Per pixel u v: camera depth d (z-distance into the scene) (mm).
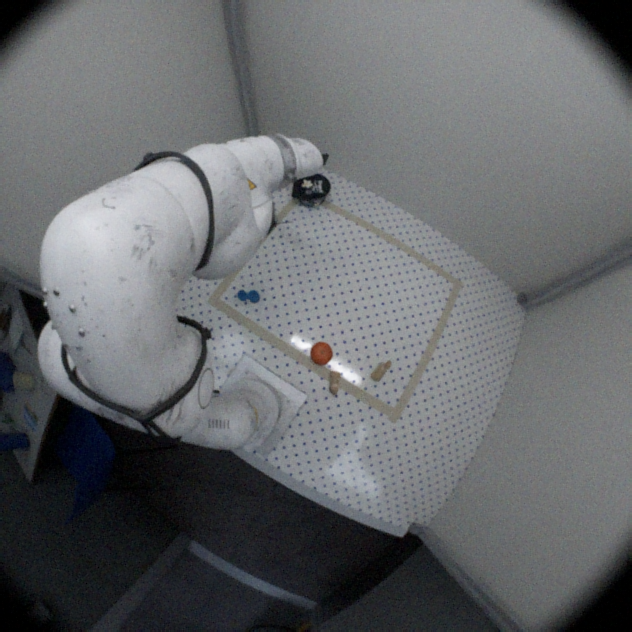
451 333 617
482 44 167
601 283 309
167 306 108
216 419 293
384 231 688
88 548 501
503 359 598
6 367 572
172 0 161
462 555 303
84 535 552
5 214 200
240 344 609
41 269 65
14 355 657
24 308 716
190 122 501
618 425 154
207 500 1198
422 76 308
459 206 560
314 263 661
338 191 721
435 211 633
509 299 644
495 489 377
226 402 317
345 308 632
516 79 185
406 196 655
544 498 232
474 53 194
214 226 142
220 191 150
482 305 638
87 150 307
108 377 92
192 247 122
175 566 1025
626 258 218
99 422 1284
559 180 282
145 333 95
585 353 315
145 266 87
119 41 172
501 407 546
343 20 253
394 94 387
